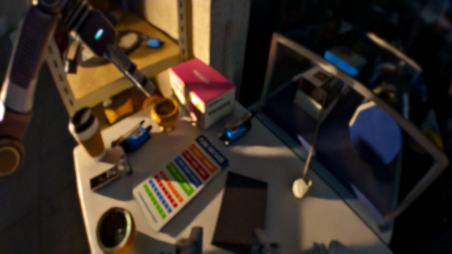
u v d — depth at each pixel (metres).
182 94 0.509
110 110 0.952
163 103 0.474
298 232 0.315
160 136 0.455
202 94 0.445
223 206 0.338
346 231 0.309
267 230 0.318
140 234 0.300
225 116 0.511
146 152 0.420
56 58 0.368
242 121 0.441
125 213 0.268
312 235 0.310
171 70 0.517
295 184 0.363
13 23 2.324
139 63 0.603
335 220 0.326
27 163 1.400
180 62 0.678
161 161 0.407
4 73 2.301
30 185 1.254
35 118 1.851
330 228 0.316
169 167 0.392
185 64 0.542
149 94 0.409
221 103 0.469
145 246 0.288
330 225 0.320
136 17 1.014
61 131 1.732
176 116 0.437
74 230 1.101
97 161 0.392
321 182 0.386
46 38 0.227
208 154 0.421
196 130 0.474
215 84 0.476
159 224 0.312
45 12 0.205
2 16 2.058
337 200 0.356
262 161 0.421
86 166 0.380
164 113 0.479
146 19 0.970
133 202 0.338
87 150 0.356
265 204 0.343
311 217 0.333
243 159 0.422
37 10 0.195
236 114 0.522
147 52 0.662
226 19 0.570
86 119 0.325
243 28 0.644
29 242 0.945
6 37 2.068
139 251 0.281
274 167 0.411
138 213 0.325
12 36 2.149
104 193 0.343
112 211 0.273
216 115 0.479
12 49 2.271
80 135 0.323
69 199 1.250
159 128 0.473
